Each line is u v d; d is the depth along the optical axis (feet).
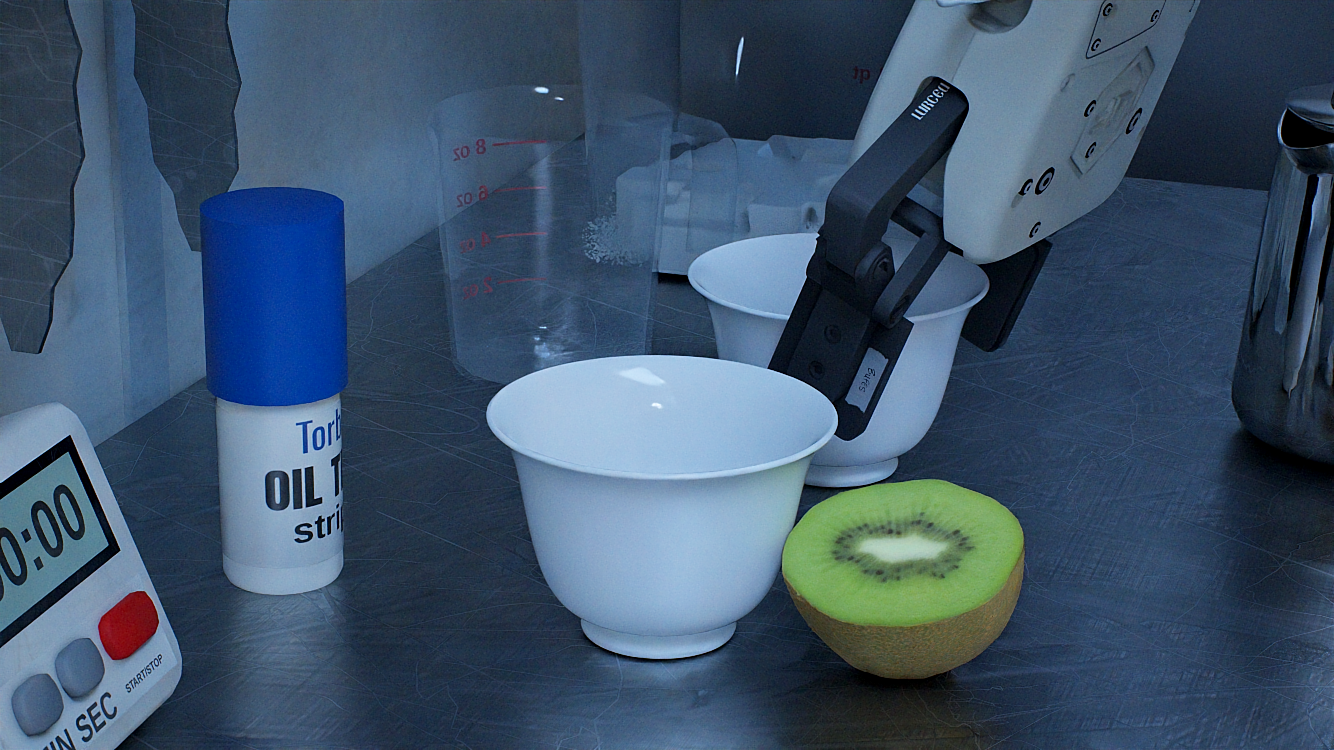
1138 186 3.680
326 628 2.285
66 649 1.984
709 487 2.117
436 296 3.161
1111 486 2.625
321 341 2.282
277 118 3.088
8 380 2.610
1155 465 2.681
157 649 2.101
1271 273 2.676
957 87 2.294
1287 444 2.678
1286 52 3.914
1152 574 2.423
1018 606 2.352
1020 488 2.616
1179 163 4.014
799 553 2.198
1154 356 2.999
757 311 2.490
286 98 3.104
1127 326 3.099
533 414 2.290
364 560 2.423
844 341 2.407
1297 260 2.639
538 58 3.845
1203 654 2.266
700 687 2.190
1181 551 2.475
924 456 2.693
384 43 3.341
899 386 2.532
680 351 2.987
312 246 2.250
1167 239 3.438
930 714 2.151
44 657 1.966
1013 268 2.654
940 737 2.113
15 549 1.967
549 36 3.876
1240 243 3.427
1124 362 2.978
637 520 2.135
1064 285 3.244
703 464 2.353
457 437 2.721
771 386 2.322
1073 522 2.536
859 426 2.451
